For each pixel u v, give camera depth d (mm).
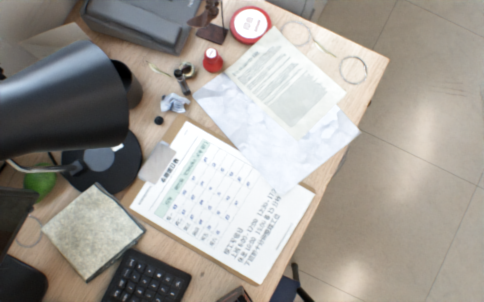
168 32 806
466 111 1628
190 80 854
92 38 864
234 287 798
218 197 818
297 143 839
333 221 1559
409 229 1560
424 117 1621
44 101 445
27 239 804
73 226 800
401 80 1641
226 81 854
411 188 1581
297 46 867
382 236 1554
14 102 430
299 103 850
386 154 1598
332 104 851
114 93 481
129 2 819
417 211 1569
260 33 852
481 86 1643
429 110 1626
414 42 1664
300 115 846
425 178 1588
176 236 807
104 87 475
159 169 820
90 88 468
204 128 838
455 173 1592
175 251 806
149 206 814
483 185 1587
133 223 806
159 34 799
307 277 1529
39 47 716
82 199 799
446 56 1658
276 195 821
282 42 865
